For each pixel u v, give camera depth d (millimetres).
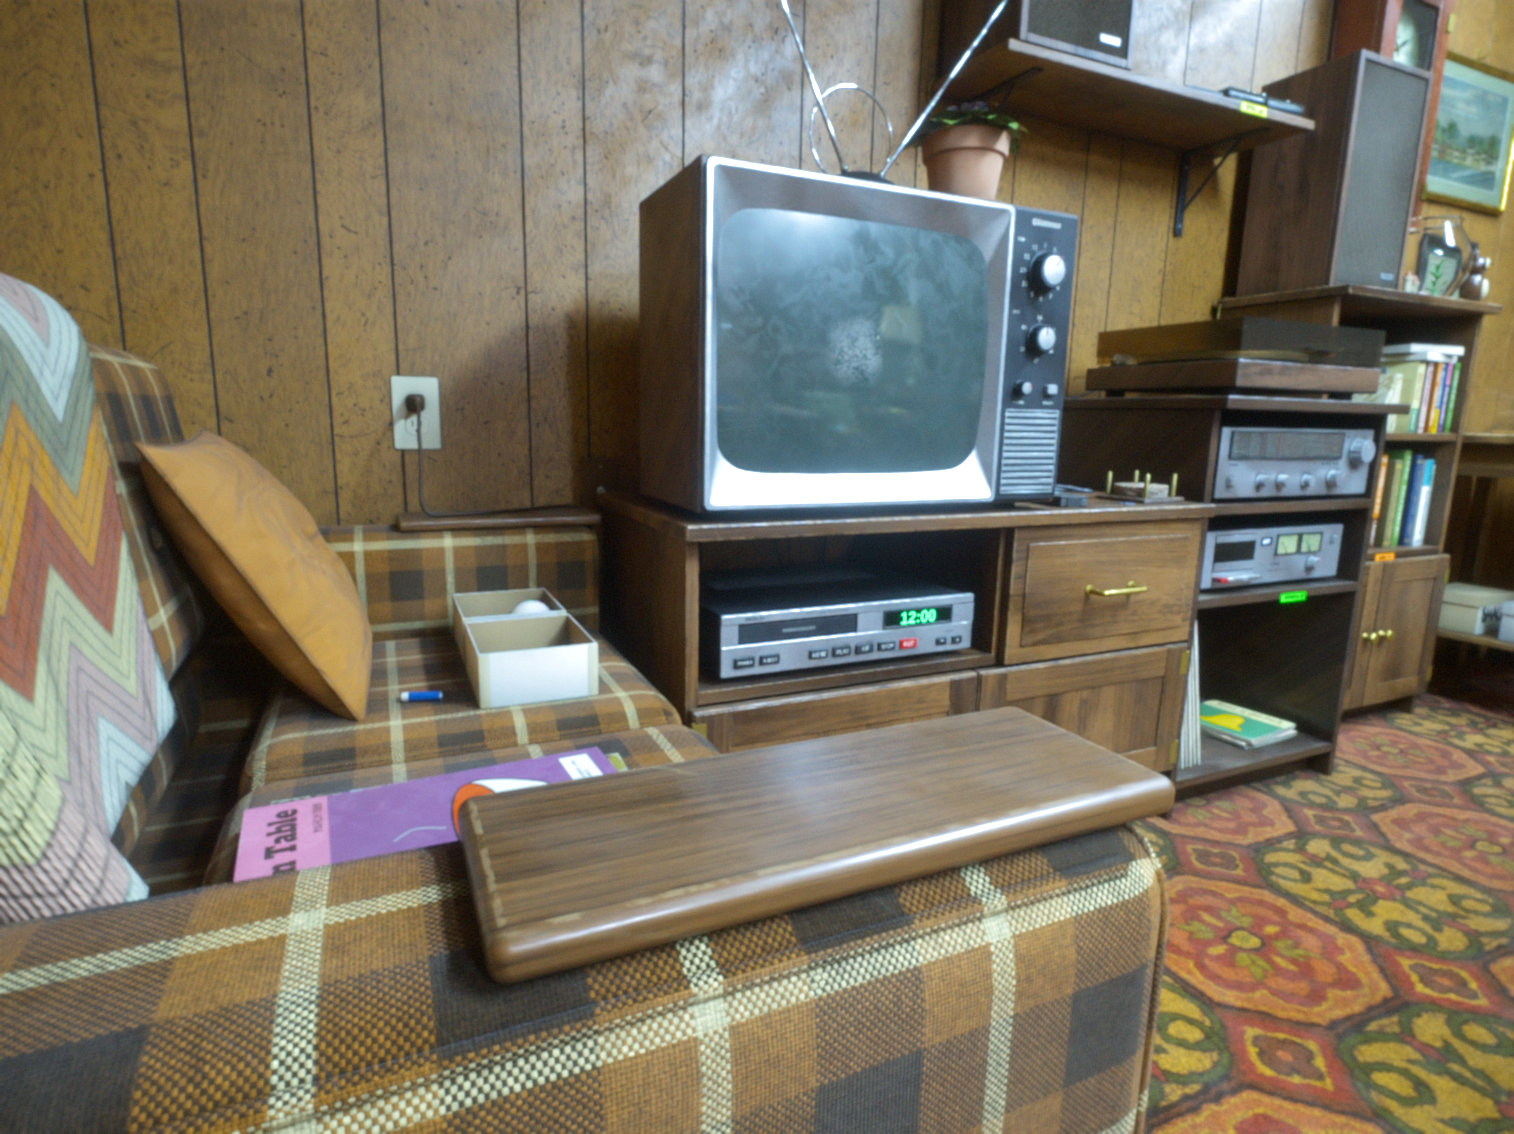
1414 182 1849
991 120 1179
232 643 1103
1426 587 2082
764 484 1067
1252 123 1701
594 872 285
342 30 1183
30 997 241
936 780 363
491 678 883
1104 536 1332
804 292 1040
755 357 1029
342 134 1205
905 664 1237
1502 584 2634
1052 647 1326
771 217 1014
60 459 541
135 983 248
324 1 1168
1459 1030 1036
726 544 1583
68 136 1078
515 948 249
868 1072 291
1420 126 1829
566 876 282
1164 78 1837
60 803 365
